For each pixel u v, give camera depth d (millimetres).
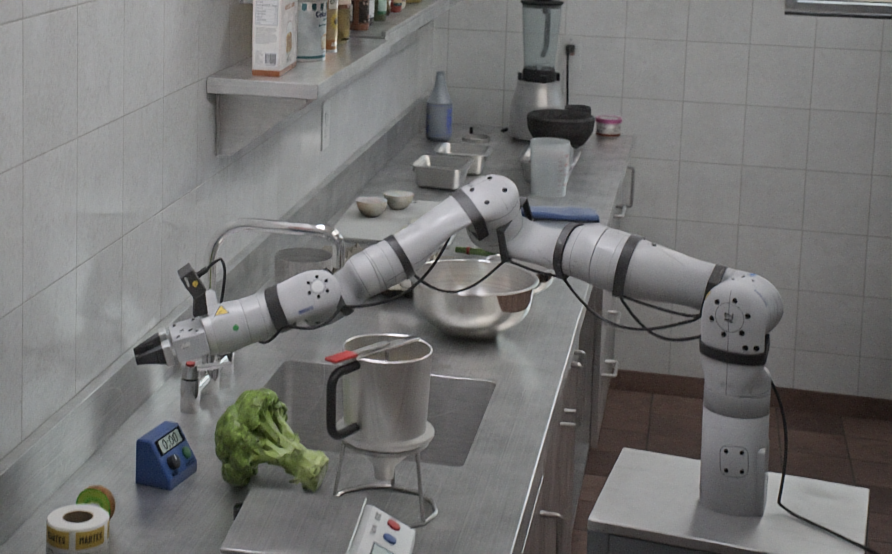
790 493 2501
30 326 2383
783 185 5504
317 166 4090
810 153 5469
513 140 5305
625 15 5543
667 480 2528
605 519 2378
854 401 5540
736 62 5482
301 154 3919
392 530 2270
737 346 2374
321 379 3072
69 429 2502
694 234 5594
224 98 3215
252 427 2444
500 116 5689
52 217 2436
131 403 2769
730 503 2410
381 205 4140
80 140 2525
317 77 3173
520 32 5632
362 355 2343
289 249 3404
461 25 5676
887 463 5163
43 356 2438
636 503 2438
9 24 2247
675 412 5519
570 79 5615
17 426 2362
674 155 5571
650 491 2484
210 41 3150
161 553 2268
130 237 2774
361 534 2216
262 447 2477
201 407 2821
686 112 5542
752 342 2365
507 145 5218
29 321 2378
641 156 5597
